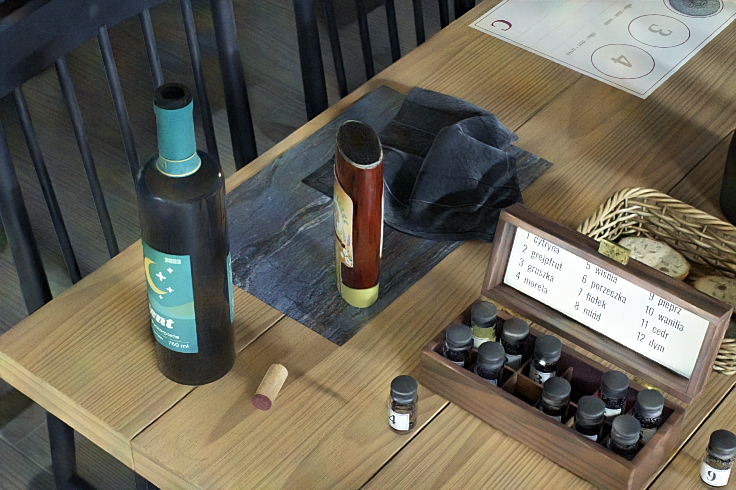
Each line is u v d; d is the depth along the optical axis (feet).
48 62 5.306
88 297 4.563
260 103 9.699
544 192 5.003
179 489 4.067
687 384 4.084
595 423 3.956
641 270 4.060
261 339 4.429
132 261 4.698
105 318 4.491
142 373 4.312
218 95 9.764
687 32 5.805
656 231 4.737
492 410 4.123
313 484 3.995
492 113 5.253
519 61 5.630
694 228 4.657
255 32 10.375
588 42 5.738
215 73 9.966
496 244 4.284
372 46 10.255
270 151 5.162
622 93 5.471
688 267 4.616
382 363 4.357
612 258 4.087
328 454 4.079
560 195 4.992
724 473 3.935
